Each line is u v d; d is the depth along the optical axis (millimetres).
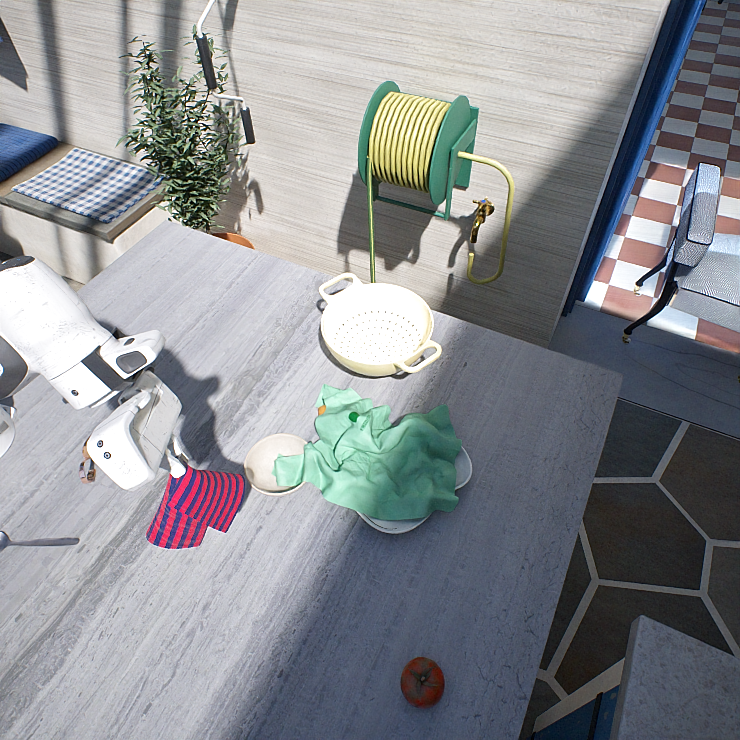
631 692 777
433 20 1511
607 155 1553
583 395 1172
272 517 1009
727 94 3810
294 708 817
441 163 1530
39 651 873
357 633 881
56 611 911
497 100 1584
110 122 2411
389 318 1280
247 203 2377
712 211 1882
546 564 945
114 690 836
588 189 1647
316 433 1124
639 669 795
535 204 1761
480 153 1723
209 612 906
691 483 1941
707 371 2259
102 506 1030
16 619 904
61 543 984
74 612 910
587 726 920
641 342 2367
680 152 3341
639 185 3124
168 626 893
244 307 1363
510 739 787
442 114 1476
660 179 3159
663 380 2234
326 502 1026
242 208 2414
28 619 904
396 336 1269
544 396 1173
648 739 741
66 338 613
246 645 873
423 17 1517
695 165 3245
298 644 872
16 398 1195
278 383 1208
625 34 1334
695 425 2101
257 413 1158
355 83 1749
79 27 2108
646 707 765
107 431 614
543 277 1945
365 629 884
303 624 891
